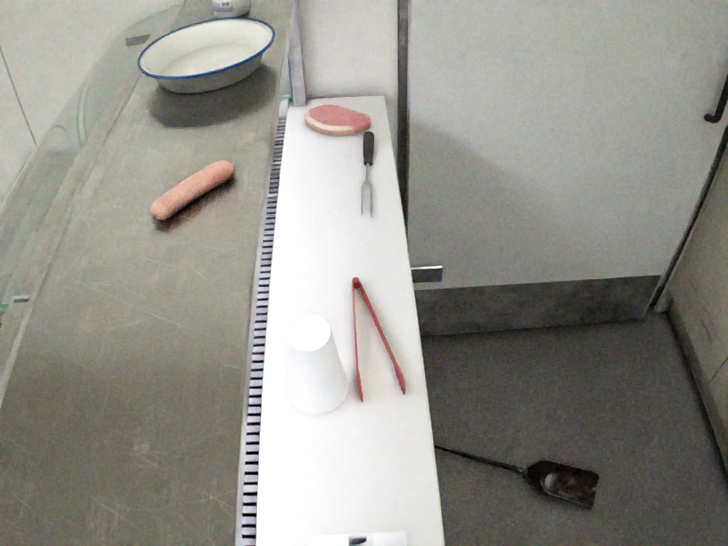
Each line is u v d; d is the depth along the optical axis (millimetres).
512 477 1687
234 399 447
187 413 438
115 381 458
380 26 1264
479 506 1629
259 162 657
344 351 875
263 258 1042
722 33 1159
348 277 977
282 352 877
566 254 1772
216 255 556
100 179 655
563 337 2040
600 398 1856
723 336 1593
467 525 1590
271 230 1090
